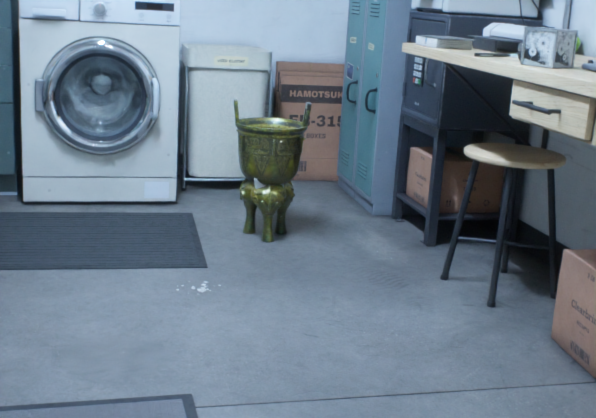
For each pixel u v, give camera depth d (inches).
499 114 111.73
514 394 75.23
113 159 128.45
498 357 82.96
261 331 85.68
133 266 102.39
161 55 126.16
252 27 151.03
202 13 148.25
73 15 121.49
